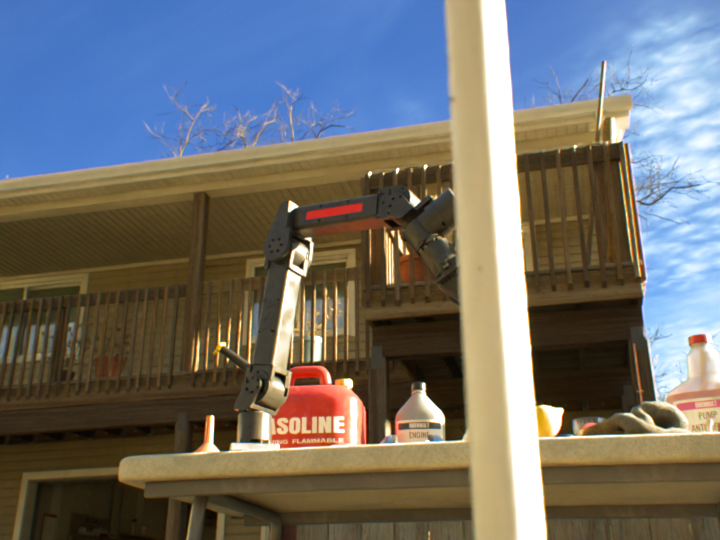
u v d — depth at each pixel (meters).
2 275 12.075
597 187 8.520
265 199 9.896
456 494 1.690
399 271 6.605
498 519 0.258
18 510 10.779
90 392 9.104
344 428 1.851
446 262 1.382
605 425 1.423
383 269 6.626
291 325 1.589
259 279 9.091
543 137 8.816
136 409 8.920
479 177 0.288
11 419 9.249
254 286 9.076
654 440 1.325
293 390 1.900
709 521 3.261
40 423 9.144
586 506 1.834
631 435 1.340
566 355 8.267
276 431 1.861
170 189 9.783
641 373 6.083
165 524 15.359
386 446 1.412
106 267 11.761
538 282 6.275
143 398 8.922
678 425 1.411
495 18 0.305
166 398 8.856
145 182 9.710
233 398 8.690
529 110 8.584
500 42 0.306
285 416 1.871
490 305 0.275
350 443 1.845
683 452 1.310
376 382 6.547
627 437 1.337
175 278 11.480
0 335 9.616
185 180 9.657
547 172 9.320
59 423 9.087
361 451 1.416
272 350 1.541
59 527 12.298
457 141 0.298
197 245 9.454
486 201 0.285
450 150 9.047
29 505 10.886
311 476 1.455
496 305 0.275
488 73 0.298
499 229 0.283
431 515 1.895
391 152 9.080
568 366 8.628
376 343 6.675
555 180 9.494
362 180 7.022
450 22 0.311
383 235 6.733
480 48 0.301
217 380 8.784
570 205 10.068
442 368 8.701
